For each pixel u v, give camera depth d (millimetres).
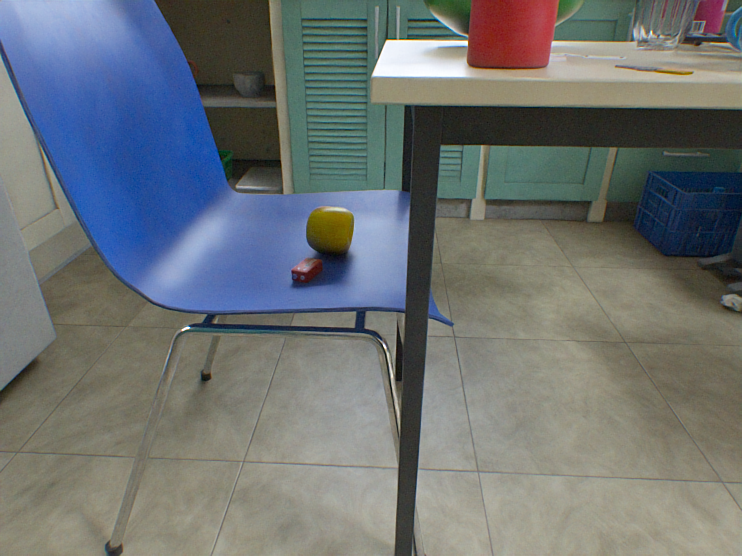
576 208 2139
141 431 1065
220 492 930
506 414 1115
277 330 668
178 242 787
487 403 1146
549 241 1964
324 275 730
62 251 1746
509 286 1638
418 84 397
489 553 827
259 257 803
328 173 2086
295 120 1989
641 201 2006
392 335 1386
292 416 1106
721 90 388
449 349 1329
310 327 670
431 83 396
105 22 720
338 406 1135
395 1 1780
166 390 709
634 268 1760
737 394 1176
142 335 1381
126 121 720
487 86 395
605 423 1091
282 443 1036
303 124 1995
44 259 1657
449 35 1835
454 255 1846
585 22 1789
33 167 1515
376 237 845
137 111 753
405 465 646
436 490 936
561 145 452
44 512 891
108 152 667
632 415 1114
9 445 1029
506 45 438
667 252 1829
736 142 444
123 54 744
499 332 1401
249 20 2344
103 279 1668
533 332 1402
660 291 1613
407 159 963
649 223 1952
